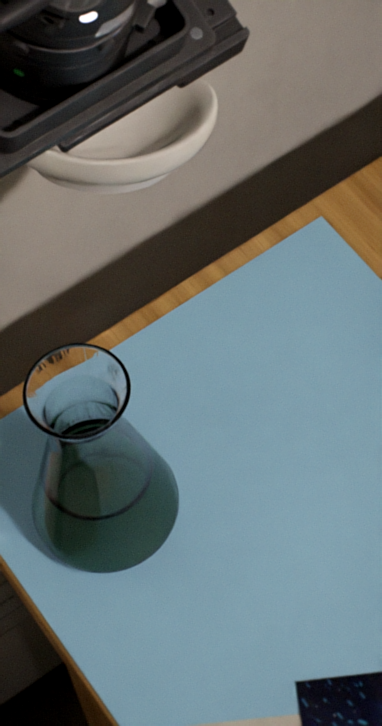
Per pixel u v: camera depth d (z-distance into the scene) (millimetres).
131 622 686
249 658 674
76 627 686
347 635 676
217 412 734
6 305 894
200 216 949
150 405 738
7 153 596
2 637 1193
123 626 685
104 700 669
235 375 743
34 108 602
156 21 615
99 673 675
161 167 646
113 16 537
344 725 656
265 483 714
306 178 991
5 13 487
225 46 635
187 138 642
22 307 905
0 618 1167
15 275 879
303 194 1002
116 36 560
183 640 680
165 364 748
